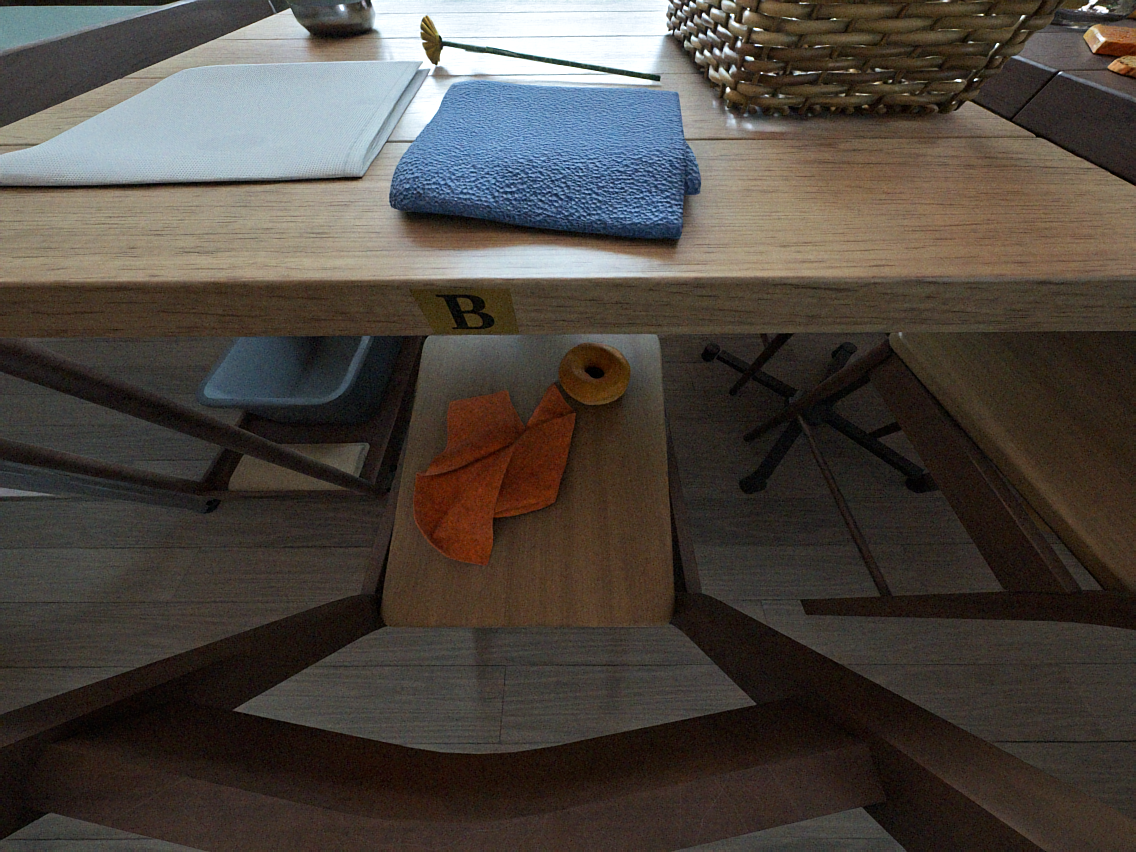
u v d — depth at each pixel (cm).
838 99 17.1
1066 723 56.2
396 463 82.6
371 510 76.2
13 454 42.1
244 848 9.2
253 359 71.2
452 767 12.1
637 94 15.8
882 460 82.2
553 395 38.4
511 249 11.7
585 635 63.2
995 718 56.5
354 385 66.4
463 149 12.9
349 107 18.1
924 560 69.9
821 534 72.9
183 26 32.9
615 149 12.7
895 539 72.3
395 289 11.0
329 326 12.7
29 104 23.4
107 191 14.1
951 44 15.1
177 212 13.2
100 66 27.0
